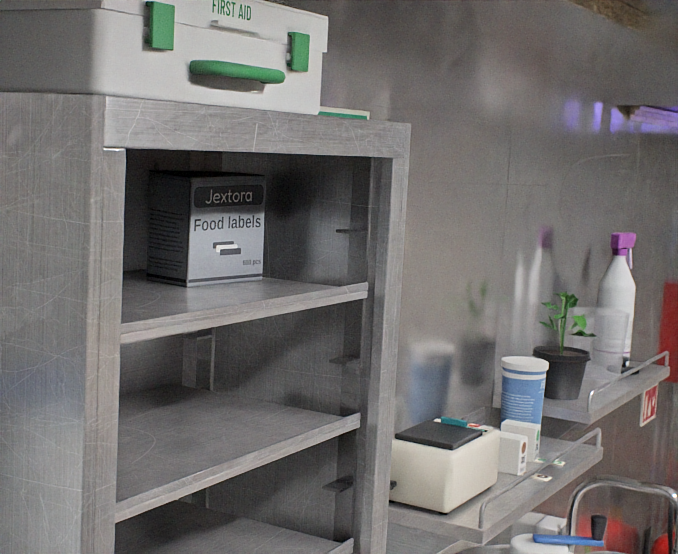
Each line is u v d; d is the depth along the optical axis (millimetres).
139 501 850
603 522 1905
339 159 1167
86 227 743
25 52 822
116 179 759
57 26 805
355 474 1184
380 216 1121
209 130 843
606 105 2608
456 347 1997
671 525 3234
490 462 1713
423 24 1748
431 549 1657
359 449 1183
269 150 916
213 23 893
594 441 2820
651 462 3374
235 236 1126
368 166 1143
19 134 769
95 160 740
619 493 3087
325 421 1135
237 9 926
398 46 1684
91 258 746
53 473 777
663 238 3208
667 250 3264
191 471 942
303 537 1183
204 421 1109
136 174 1191
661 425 3435
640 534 3351
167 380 1275
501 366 2200
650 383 2442
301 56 1004
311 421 1132
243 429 1087
